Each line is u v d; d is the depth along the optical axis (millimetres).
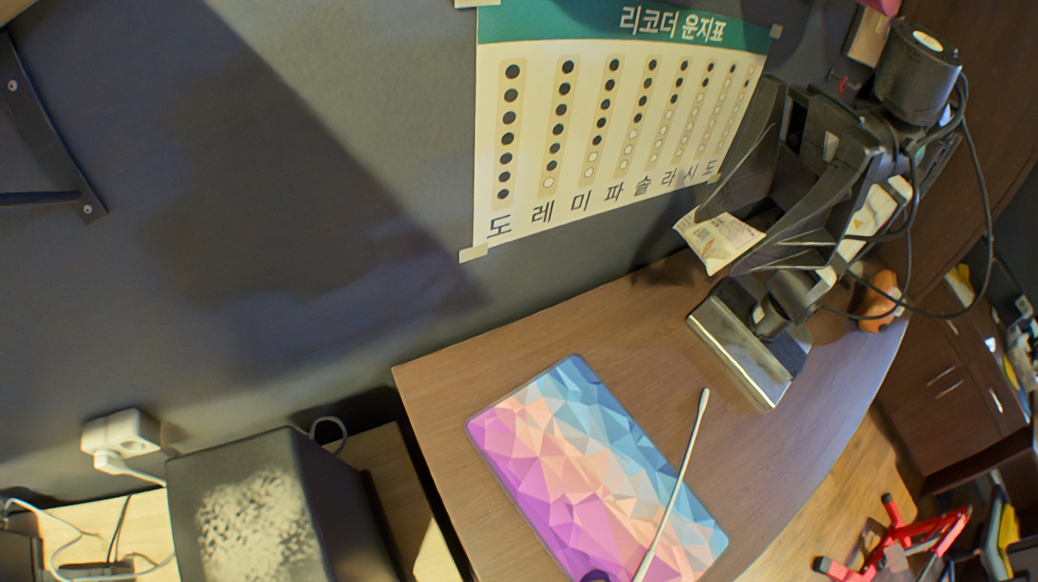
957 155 323
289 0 155
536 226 399
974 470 471
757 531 307
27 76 91
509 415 428
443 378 462
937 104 93
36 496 359
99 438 293
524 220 383
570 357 476
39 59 92
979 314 581
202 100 172
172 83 154
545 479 377
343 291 352
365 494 432
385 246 332
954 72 70
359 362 460
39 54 91
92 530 345
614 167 378
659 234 552
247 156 213
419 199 308
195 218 224
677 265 583
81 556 306
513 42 229
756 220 670
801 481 336
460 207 335
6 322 168
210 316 296
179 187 202
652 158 393
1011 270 470
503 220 370
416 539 429
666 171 425
